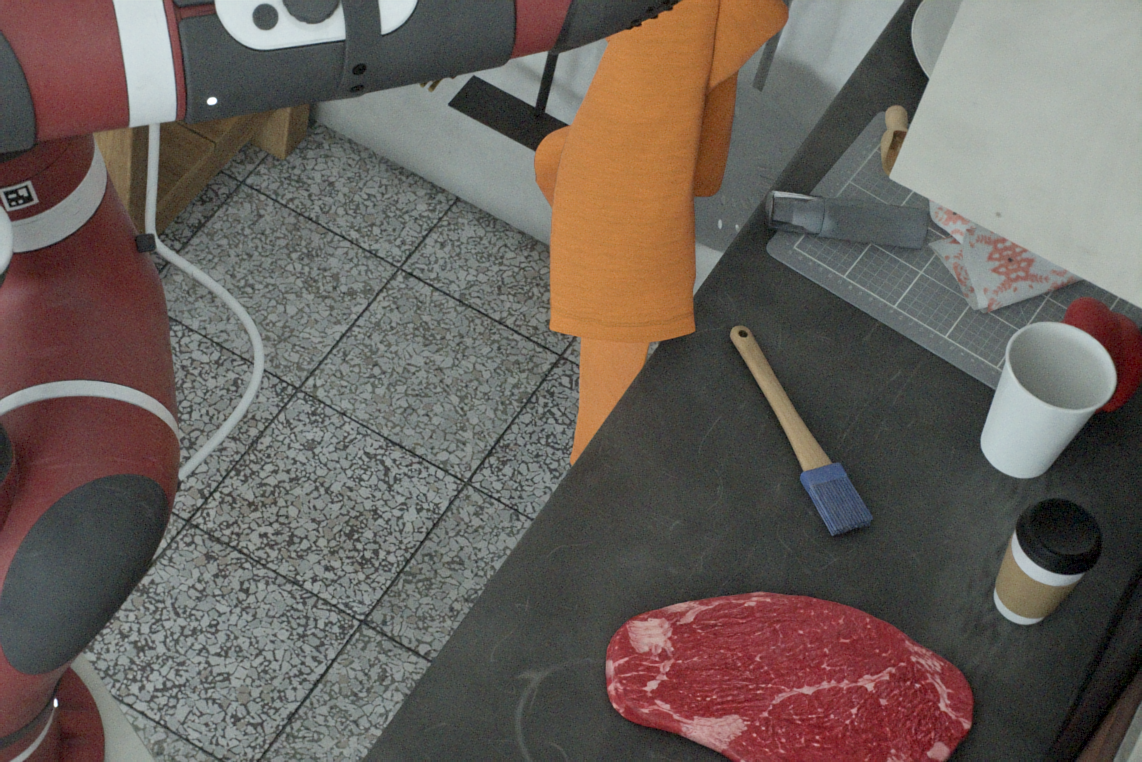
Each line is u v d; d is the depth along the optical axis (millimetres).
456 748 1775
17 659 1601
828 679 1842
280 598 2972
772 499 1955
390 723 1781
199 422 3105
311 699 2897
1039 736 1864
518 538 3081
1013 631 1918
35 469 1573
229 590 2966
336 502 3068
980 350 2082
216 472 3065
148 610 2932
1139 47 1182
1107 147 1233
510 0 1337
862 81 2256
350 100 3379
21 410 1593
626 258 1934
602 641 1850
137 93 1302
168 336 1700
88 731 1864
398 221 3358
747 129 2903
